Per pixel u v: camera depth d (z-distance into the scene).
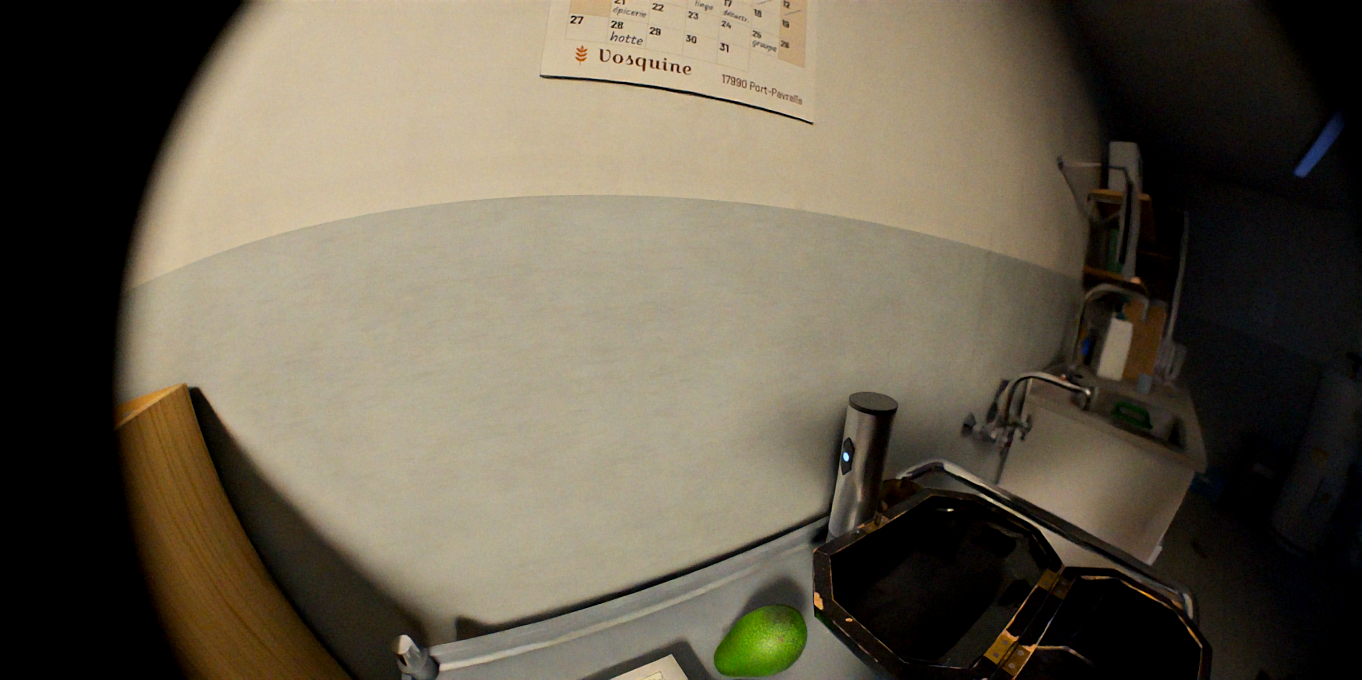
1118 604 0.254
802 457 0.566
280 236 0.148
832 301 0.502
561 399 0.347
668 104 0.307
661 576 0.488
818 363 0.523
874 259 0.523
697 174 0.349
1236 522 1.404
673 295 0.380
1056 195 0.890
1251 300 1.431
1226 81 0.574
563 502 0.378
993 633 0.255
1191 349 1.957
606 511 0.411
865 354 0.573
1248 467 1.413
